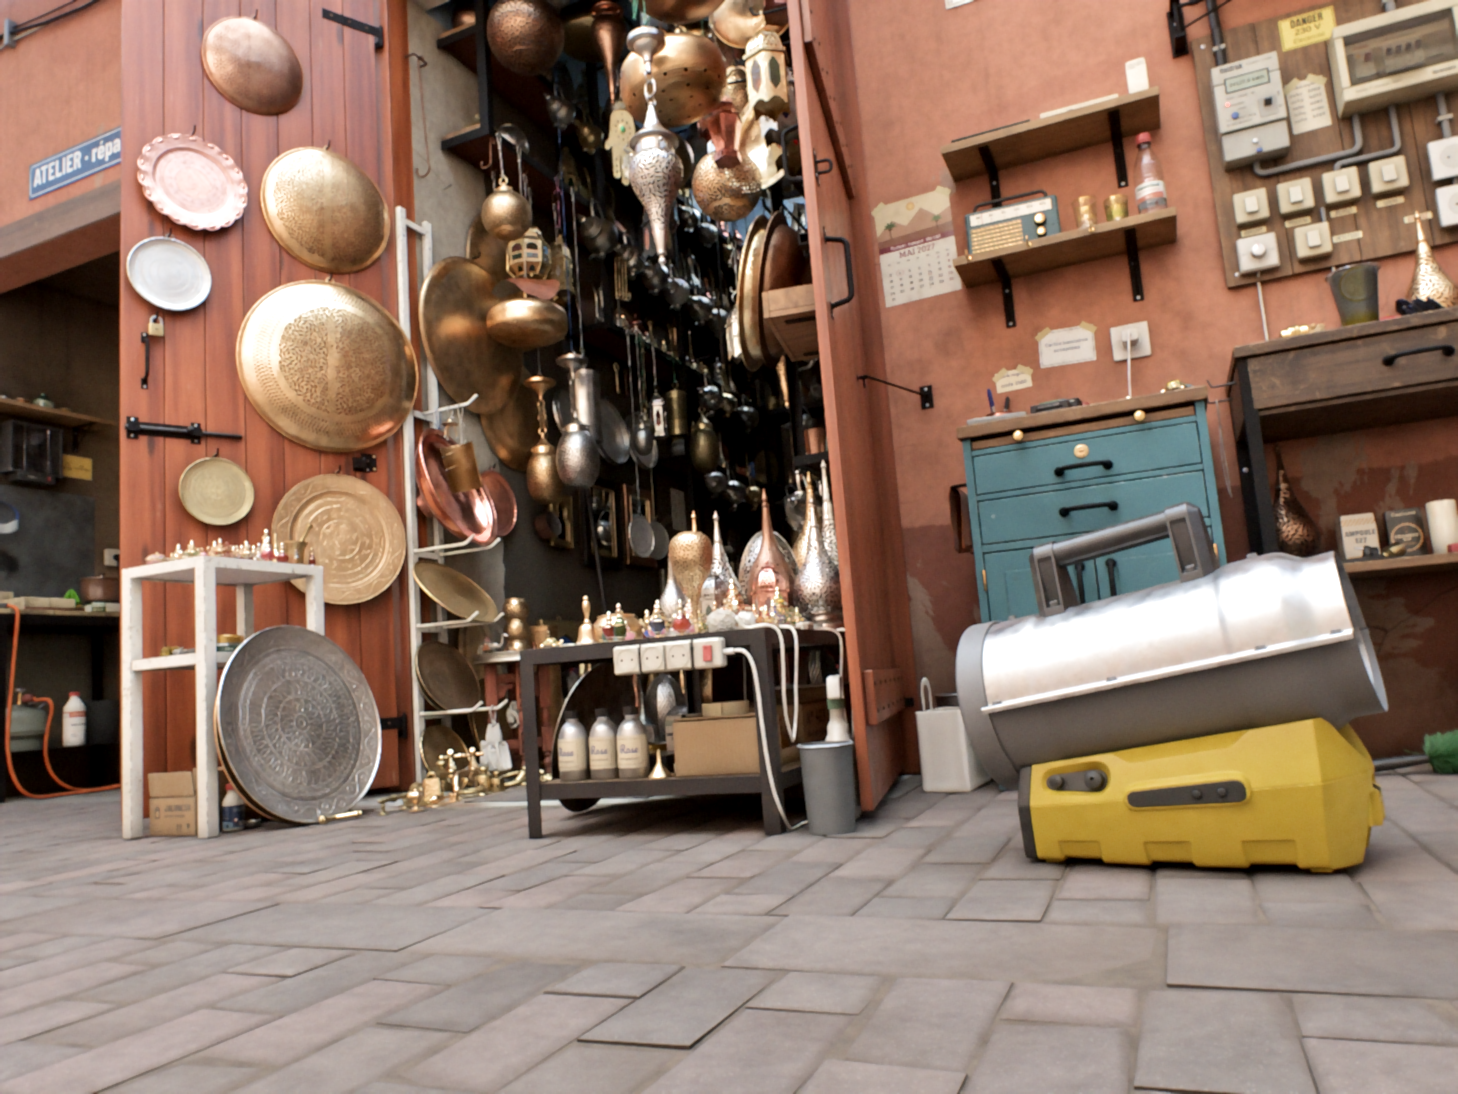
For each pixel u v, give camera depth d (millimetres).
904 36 2707
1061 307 2479
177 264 2927
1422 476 2142
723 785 1791
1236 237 2315
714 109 2472
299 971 1068
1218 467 2306
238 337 3025
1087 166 2482
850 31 2769
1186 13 2417
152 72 2983
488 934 1167
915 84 2683
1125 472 2051
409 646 3221
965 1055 701
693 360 5233
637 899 1299
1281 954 865
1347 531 2104
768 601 2308
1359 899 1024
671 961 1006
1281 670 1144
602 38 3783
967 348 2567
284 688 2531
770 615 1981
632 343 4487
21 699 4332
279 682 2524
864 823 1798
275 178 3130
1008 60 2586
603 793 1880
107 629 4729
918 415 2604
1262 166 2305
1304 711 1152
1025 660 1330
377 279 3347
